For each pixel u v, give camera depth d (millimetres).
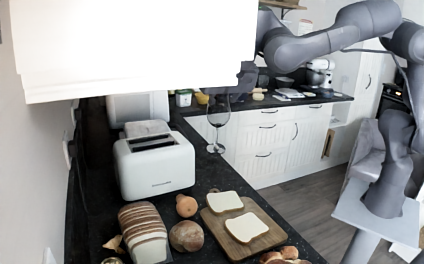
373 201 856
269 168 2341
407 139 720
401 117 746
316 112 2331
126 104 1356
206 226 752
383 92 3728
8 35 252
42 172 368
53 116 521
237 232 704
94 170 1007
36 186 322
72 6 286
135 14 326
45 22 279
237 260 627
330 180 2662
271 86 2636
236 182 995
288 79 2632
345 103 2598
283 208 2220
